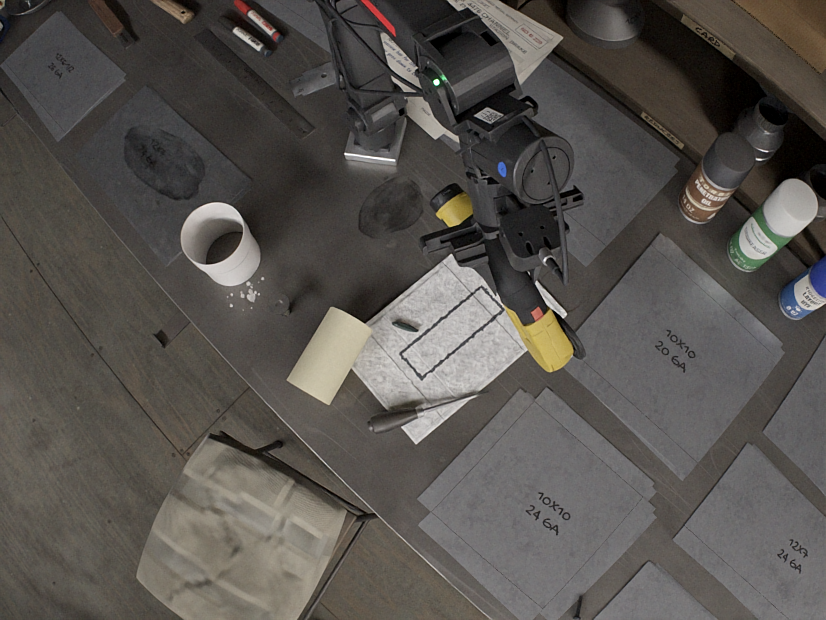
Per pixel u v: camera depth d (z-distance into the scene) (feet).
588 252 3.259
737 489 2.919
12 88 3.757
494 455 3.030
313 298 3.266
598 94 3.493
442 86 1.823
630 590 2.830
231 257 3.003
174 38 3.746
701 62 6.523
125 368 6.352
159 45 3.740
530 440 3.039
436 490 3.002
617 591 2.838
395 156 3.375
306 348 3.066
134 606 5.732
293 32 3.695
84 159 3.551
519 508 2.962
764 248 2.907
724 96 6.403
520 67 3.547
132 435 6.175
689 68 6.505
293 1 3.758
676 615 2.781
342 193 3.402
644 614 2.795
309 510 3.956
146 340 6.416
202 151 3.509
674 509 2.921
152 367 6.342
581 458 3.005
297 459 6.057
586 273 3.234
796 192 2.604
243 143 3.511
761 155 5.952
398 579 5.736
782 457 2.946
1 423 6.259
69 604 5.742
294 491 4.002
